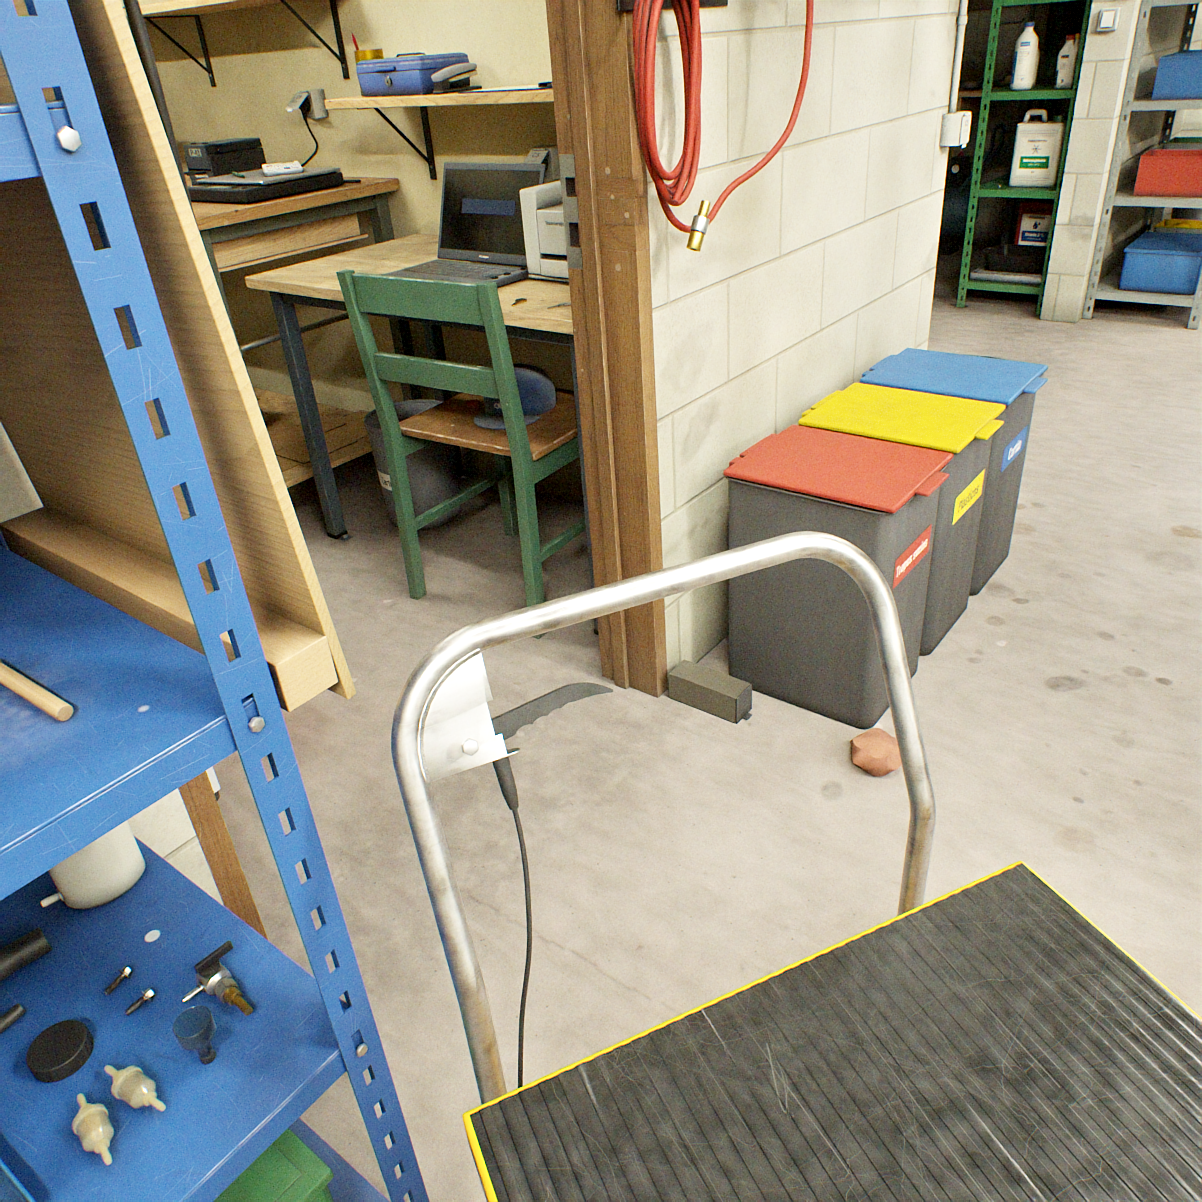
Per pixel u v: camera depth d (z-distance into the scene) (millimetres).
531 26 2254
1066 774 1712
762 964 1410
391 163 2733
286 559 637
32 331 702
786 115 1787
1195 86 3609
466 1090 1271
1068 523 2535
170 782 587
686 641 2026
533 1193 545
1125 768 1715
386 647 2236
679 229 1547
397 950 1478
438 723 640
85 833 551
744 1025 628
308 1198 869
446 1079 1287
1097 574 2300
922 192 2396
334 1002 759
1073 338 3923
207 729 599
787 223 1897
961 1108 570
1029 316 4244
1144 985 634
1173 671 1951
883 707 1876
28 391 770
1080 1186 528
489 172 2179
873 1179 540
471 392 1986
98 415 707
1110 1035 604
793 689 1918
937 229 2543
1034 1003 627
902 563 1728
